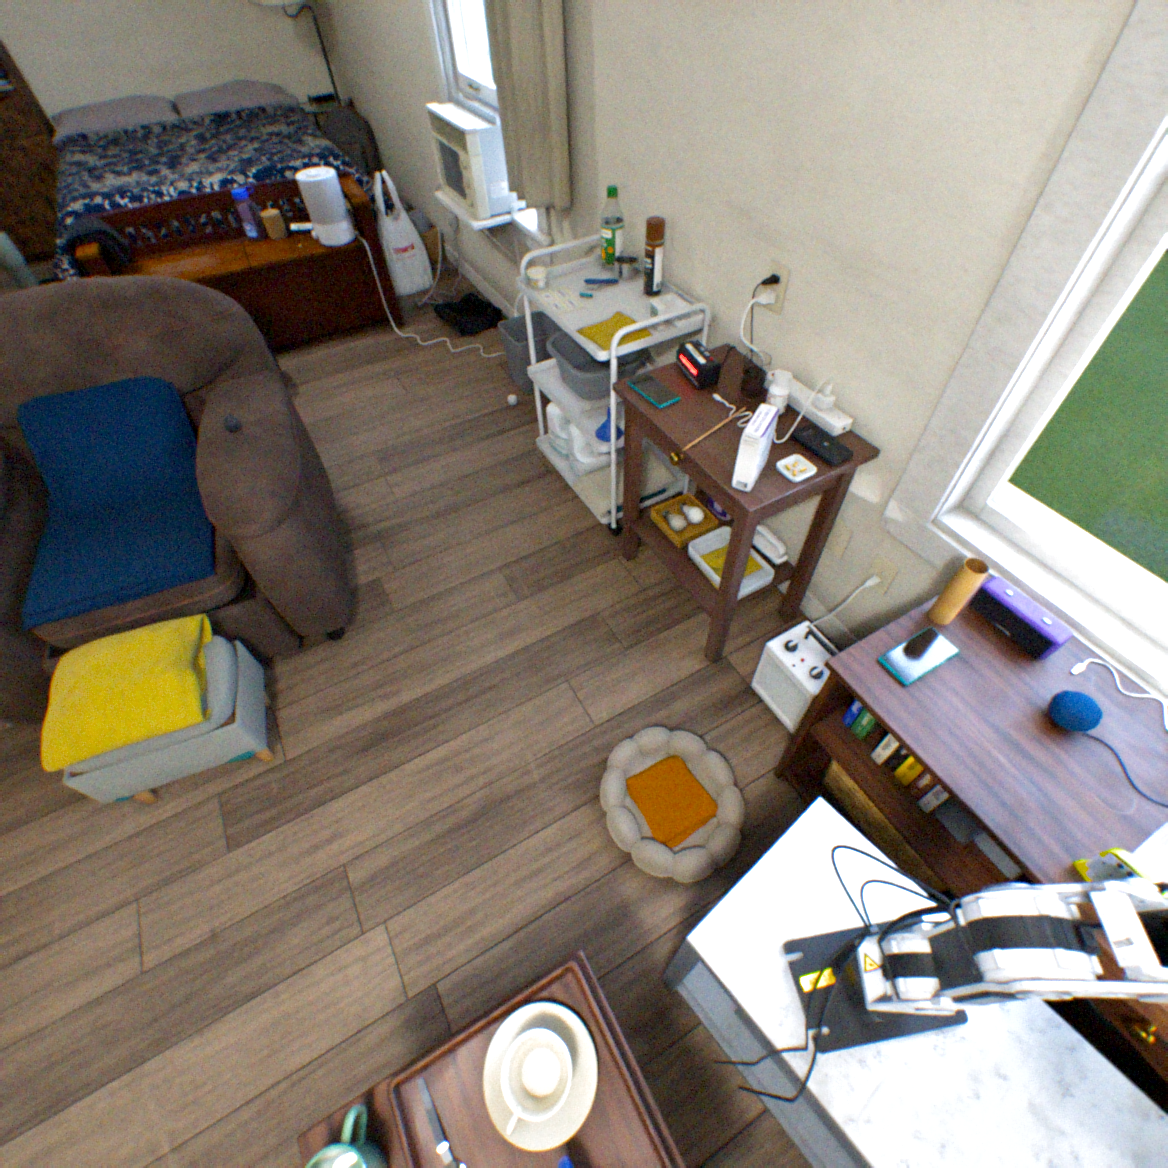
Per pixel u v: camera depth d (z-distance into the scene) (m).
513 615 1.985
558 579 2.079
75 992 1.344
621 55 1.655
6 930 1.427
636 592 2.033
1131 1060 1.160
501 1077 0.728
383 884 1.469
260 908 1.442
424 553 2.176
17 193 3.688
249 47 4.099
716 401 1.538
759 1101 1.194
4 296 1.562
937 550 1.377
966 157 1.014
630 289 1.902
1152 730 1.043
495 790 1.611
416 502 2.353
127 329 1.615
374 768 1.660
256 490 1.456
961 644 1.166
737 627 1.929
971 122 0.987
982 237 1.043
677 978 1.115
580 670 1.842
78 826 1.580
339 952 1.379
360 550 2.195
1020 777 0.997
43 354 1.573
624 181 1.876
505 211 2.607
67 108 3.874
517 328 2.772
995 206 1.006
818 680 1.517
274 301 2.921
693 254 1.730
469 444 2.580
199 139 3.518
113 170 3.181
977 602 1.193
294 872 1.492
